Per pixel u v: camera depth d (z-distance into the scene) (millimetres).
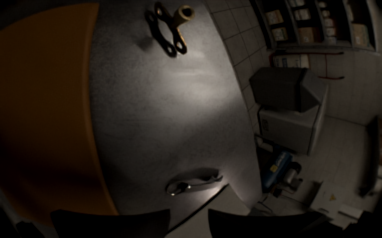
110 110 102
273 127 1504
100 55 89
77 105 78
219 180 171
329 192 622
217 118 161
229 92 163
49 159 66
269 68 1403
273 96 1285
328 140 1174
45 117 63
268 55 1620
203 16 127
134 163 119
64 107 72
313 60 1315
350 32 439
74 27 64
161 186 140
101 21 82
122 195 117
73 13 60
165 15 92
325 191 671
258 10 1404
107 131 103
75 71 73
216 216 59
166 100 125
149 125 121
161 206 145
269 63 1656
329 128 1287
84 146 84
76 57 71
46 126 64
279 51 1601
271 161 1276
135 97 111
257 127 1739
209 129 158
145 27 102
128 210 123
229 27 1201
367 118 654
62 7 52
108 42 90
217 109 158
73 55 70
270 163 1260
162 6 86
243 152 205
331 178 779
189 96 136
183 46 105
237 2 1202
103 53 90
